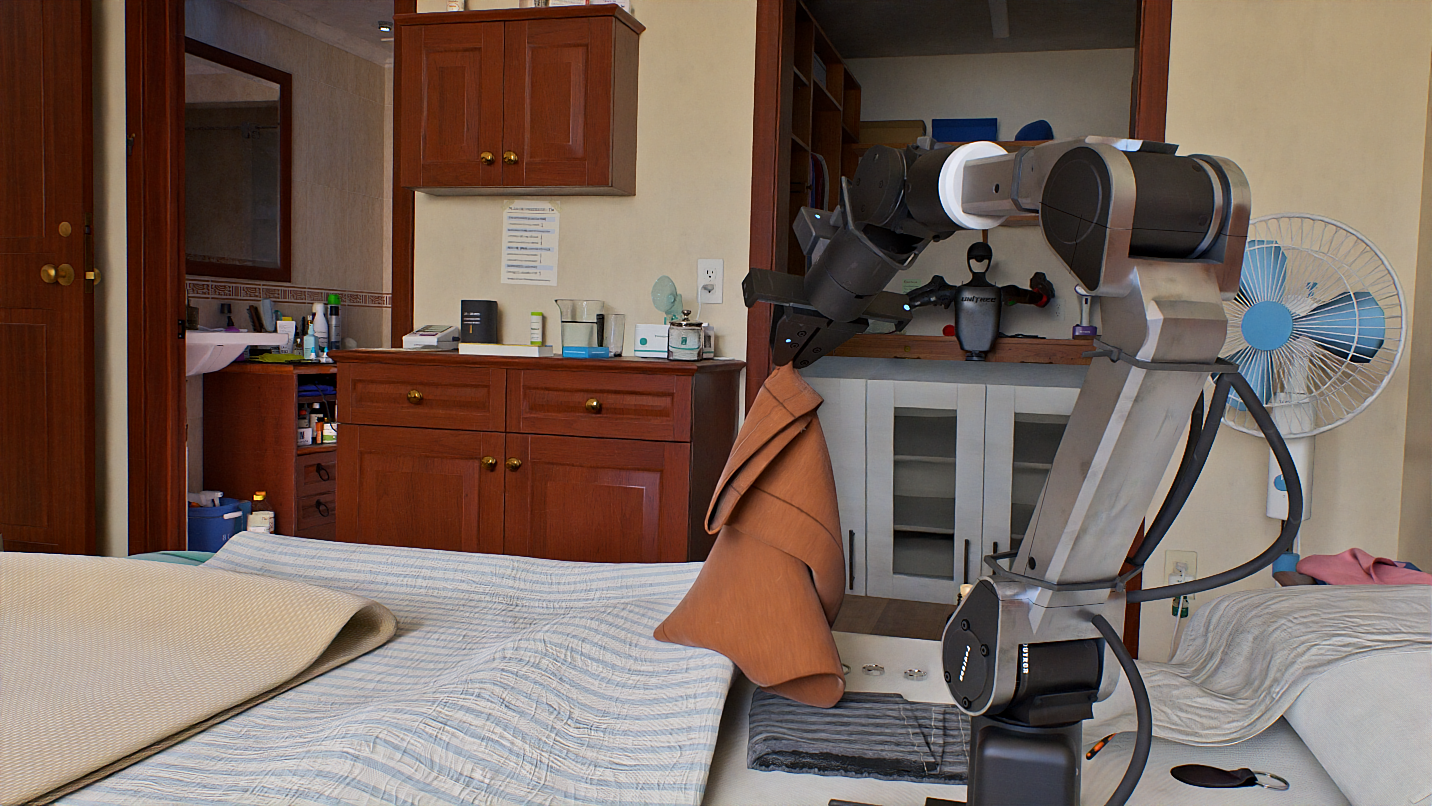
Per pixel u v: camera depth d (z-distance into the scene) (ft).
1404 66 8.158
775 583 3.186
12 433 11.028
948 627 2.340
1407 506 8.159
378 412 8.898
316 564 4.645
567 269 9.942
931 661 3.979
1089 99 18.620
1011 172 2.270
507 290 10.104
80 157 10.608
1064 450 2.089
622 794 2.676
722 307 9.589
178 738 2.801
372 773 2.585
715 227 9.568
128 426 11.206
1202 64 8.507
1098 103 18.586
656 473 8.342
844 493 12.487
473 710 2.862
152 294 11.172
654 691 3.106
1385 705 2.581
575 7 9.071
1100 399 1.996
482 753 2.741
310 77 16.175
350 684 3.296
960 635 2.291
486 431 8.703
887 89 19.472
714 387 8.788
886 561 12.529
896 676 3.809
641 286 9.769
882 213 2.689
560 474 8.534
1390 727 2.481
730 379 9.241
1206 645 3.902
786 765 2.942
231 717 2.996
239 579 3.647
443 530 8.806
